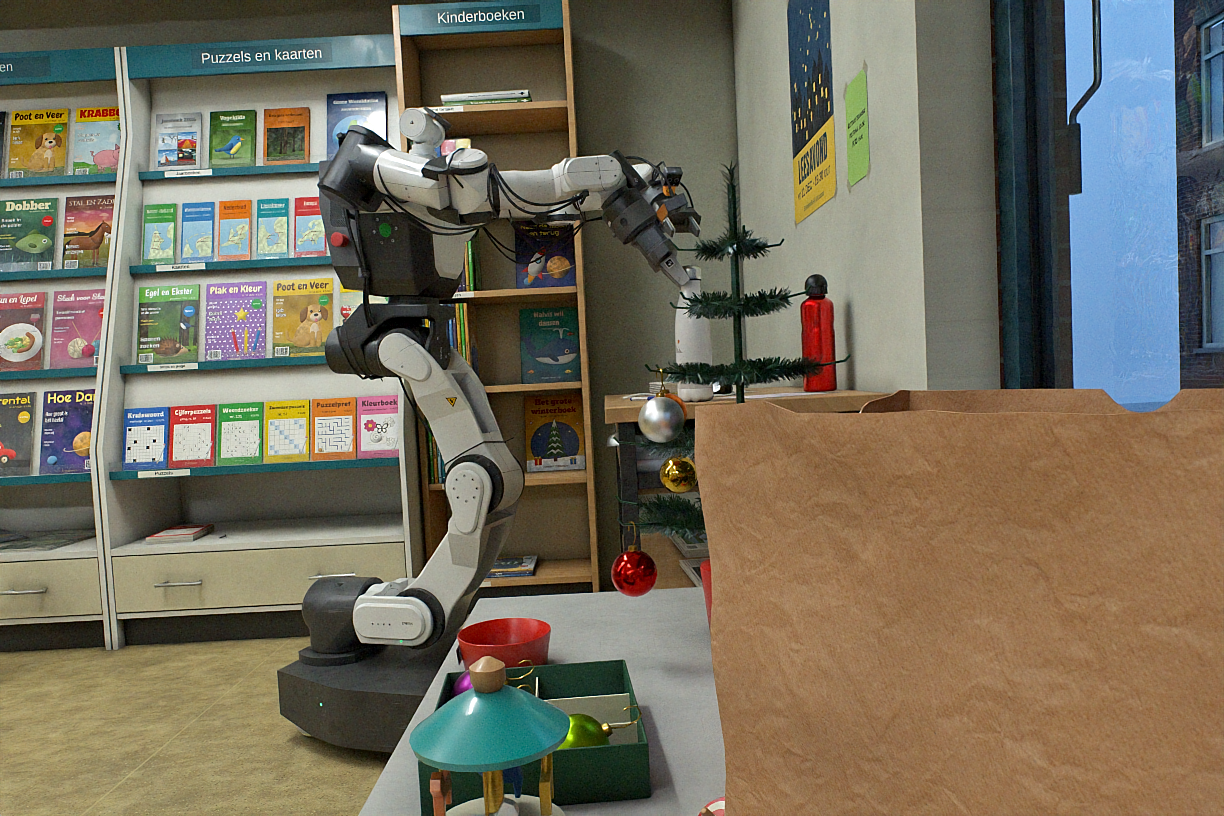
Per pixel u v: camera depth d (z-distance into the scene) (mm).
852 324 1884
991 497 282
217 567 2822
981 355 1464
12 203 3118
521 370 3214
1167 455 236
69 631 2870
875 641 331
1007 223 1423
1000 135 1431
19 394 2936
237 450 2904
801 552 363
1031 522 273
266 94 3224
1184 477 233
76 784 1854
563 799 750
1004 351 1456
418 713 978
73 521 3301
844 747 345
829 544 352
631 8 3230
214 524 3243
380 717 1843
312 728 1942
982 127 1445
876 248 1695
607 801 754
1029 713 276
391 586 2082
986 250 1455
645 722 921
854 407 1618
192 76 3089
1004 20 1398
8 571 2818
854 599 341
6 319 3007
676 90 3246
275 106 3222
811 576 359
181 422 2912
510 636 1163
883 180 1634
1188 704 236
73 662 2719
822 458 344
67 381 2953
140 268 3016
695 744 861
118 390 2911
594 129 3252
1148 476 241
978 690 293
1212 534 228
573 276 3199
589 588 3046
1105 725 255
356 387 2945
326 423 2917
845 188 1885
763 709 391
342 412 2923
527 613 1370
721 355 3298
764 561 387
